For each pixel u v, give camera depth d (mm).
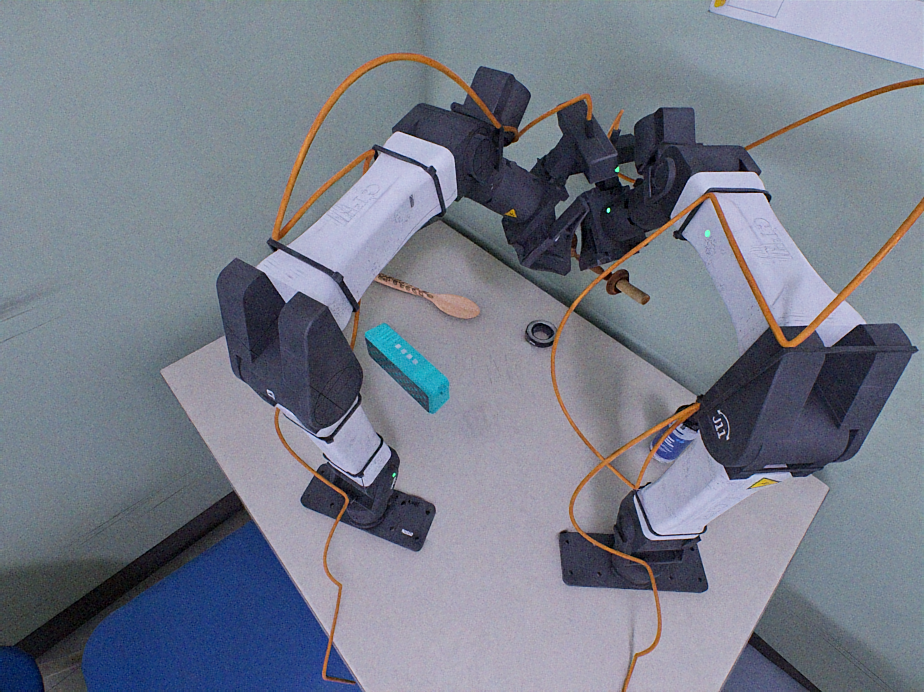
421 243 1077
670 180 435
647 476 725
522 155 866
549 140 802
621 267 834
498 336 901
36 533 945
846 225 547
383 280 975
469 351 876
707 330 770
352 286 350
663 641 585
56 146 606
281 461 726
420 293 954
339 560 636
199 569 877
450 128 393
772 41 507
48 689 1116
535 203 511
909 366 578
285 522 667
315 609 598
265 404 791
